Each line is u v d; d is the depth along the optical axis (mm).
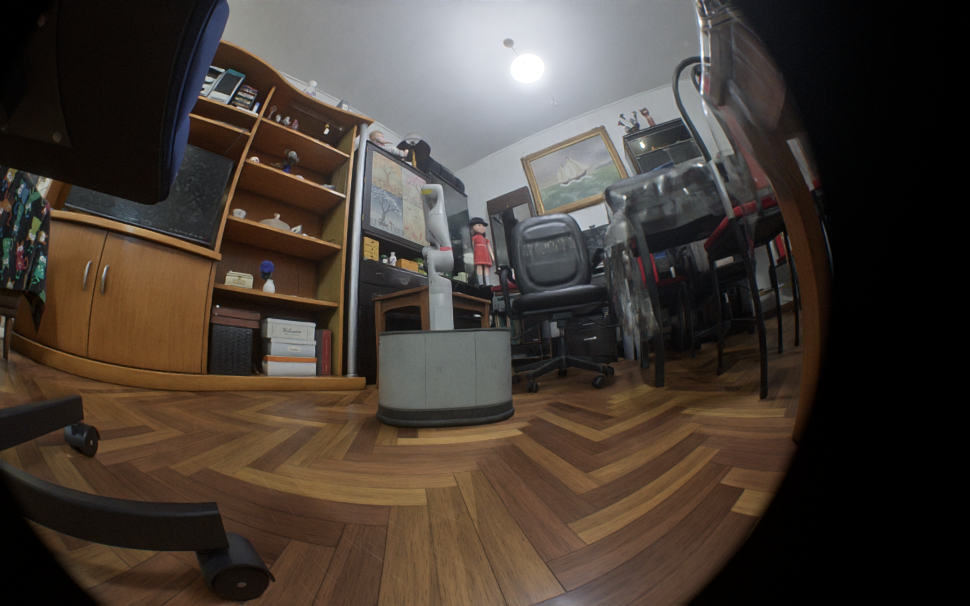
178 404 603
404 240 2059
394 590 116
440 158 3424
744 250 199
